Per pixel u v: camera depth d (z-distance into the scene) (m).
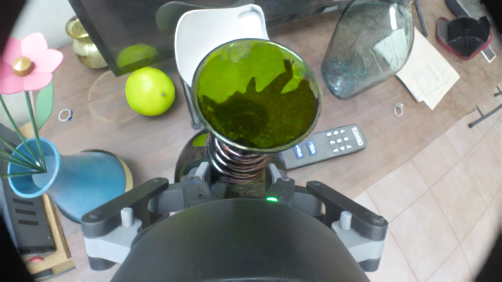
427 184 0.993
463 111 0.449
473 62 0.520
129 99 0.293
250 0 0.286
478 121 1.125
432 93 0.445
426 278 0.841
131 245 0.080
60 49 0.357
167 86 0.301
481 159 1.101
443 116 0.433
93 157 0.225
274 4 0.314
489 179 1.066
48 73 0.083
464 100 0.462
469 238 0.930
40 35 0.084
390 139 0.392
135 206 0.108
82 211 0.210
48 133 0.308
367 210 0.110
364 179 0.358
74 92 0.336
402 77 0.437
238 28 0.302
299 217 0.056
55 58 0.086
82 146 0.310
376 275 0.822
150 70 0.295
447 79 0.469
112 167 0.240
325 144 0.350
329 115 0.390
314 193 0.136
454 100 0.455
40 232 0.359
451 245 0.906
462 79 0.486
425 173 1.011
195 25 0.270
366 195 0.930
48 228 0.389
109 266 0.091
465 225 0.951
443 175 1.024
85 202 0.205
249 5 0.282
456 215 0.961
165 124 0.341
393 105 0.420
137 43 0.259
